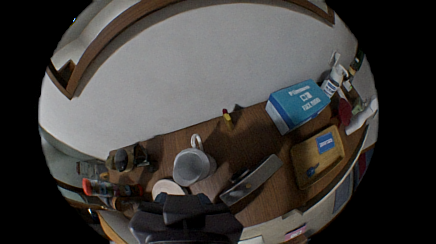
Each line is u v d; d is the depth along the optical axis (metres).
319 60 0.173
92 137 0.247
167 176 0.249
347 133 0.121
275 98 0.206
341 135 0.139
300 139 0.204
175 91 0.204
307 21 0.068
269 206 0.142
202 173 0.160
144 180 0.253
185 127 0.346
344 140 0.124
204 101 0.254
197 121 0.330
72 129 0.158
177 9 0.072
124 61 0.112
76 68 0.053
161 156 0.287
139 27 0.077
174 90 0.201
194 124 0.342
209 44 0.134
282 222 0.413
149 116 0.249
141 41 0.098
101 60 0.087
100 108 0.165
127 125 0.254
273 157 0.155
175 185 0.214
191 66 0.163
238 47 0.145
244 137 0.257
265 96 0.296
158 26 0.087
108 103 0.166
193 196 0.076
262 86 0.251
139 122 0.259
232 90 0.242
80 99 0.113
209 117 0.326
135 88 0.165
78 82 0.075
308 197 0.108
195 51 0.140
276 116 0.227
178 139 0.304
